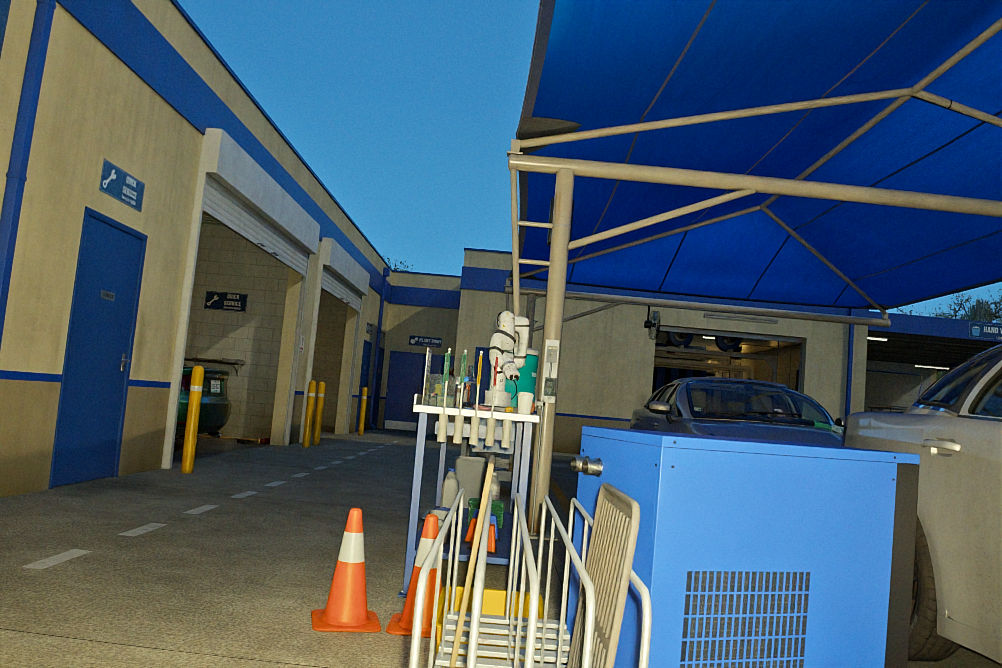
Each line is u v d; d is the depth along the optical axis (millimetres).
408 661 2654
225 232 12354
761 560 2012
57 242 5371
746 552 1999
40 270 5198
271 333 12209
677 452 1954
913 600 3187
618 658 2031
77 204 5581
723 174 5718
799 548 2050
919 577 2964
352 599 2986
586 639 978
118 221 6207
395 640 2873
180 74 7017
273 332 12210
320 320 19470
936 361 24551
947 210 5735
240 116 8709
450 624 1938
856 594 2100
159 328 7145
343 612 2968
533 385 4912
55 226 5328
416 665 975
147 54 6353
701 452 1975
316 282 12831
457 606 2735
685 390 7906
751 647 1989
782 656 2053
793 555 2043
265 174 9180
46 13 4823
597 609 1276
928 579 2898
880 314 17278
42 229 5177
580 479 2406
